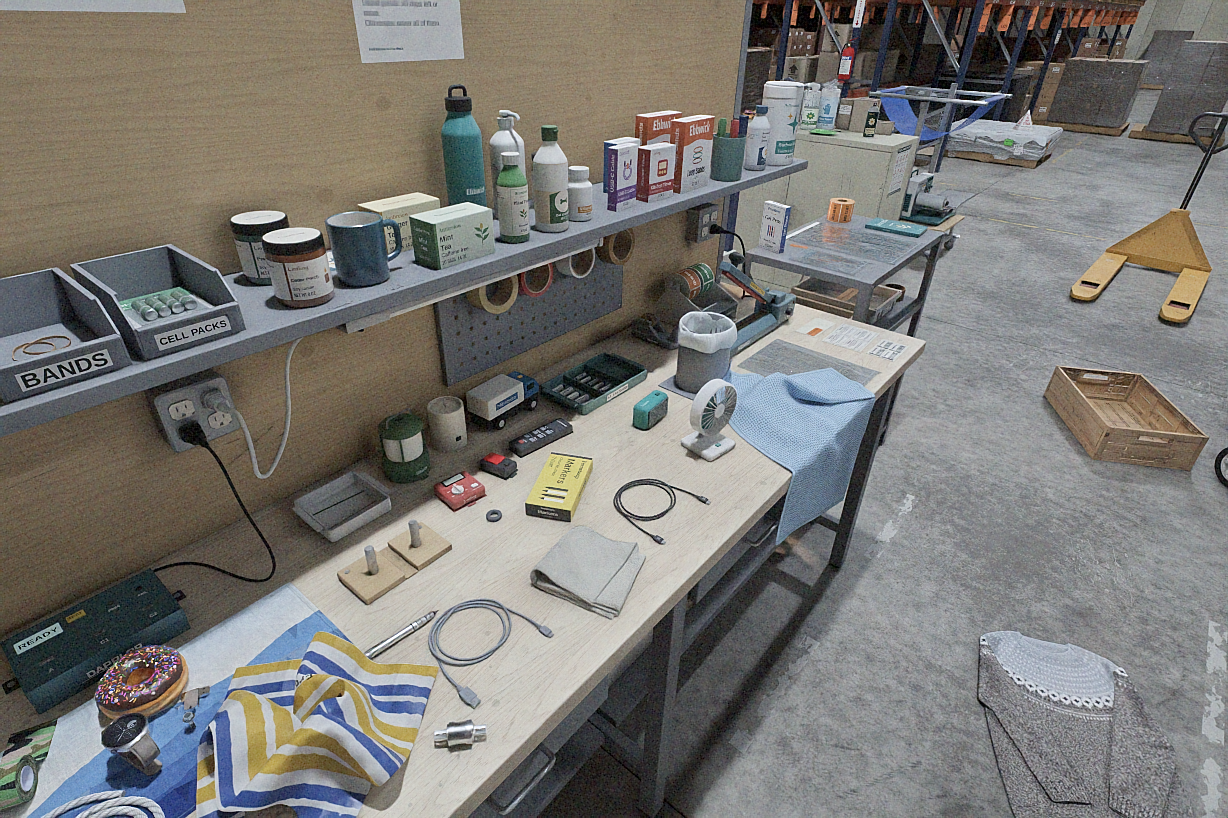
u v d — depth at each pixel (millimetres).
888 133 4124
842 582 2327
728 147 1648
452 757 846
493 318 1511
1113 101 10992
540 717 895
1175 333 4228
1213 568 2429
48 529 984
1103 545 2521
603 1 1454
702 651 2064
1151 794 1701
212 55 934
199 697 905
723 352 1596
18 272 855
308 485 1306
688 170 1565
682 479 1353
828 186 4145
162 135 921
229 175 1003
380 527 1210
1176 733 1867
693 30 1726
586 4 1420
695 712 1886
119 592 1008
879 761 1776
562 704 915
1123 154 9662
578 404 1545
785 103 1786
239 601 1056
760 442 1469
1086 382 3425
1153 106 14873
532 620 1029
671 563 1148
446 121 1185
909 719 1883
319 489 1258
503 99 1340
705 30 1765
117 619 965
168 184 947
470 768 834
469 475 1308
